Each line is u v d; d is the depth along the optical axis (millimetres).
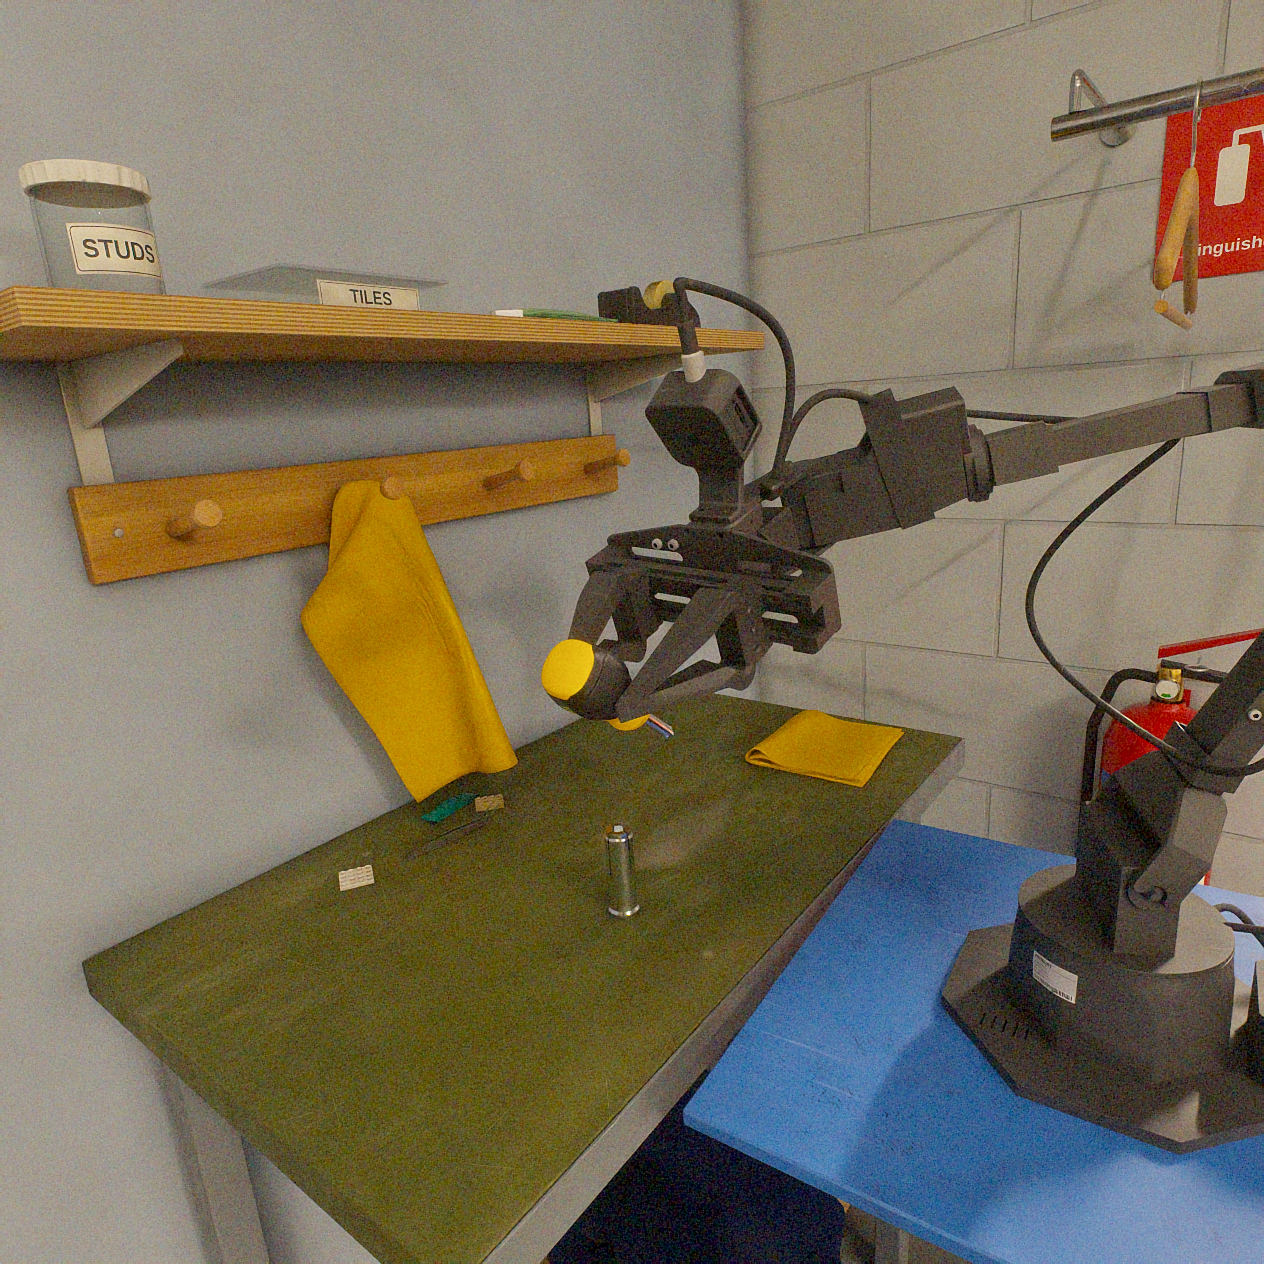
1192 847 483
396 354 809
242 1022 638
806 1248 1142
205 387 760
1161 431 455
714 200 1359
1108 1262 414
